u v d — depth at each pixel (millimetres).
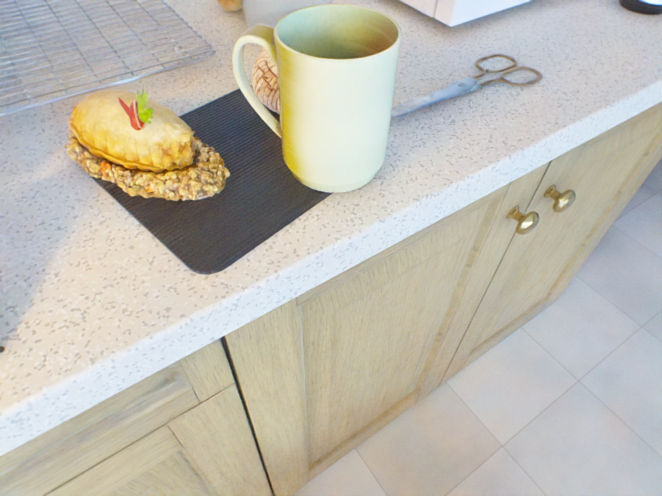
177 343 282
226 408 465
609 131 587
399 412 974
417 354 759
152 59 446
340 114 289
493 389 1201
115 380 270
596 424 1148
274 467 700
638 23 568
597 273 1467
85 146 347
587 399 1190
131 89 441
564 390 1205
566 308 1375
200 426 457
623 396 1198
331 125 295
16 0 526
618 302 1395
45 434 327
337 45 335
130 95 338
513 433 1128
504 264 705
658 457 1100
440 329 763
